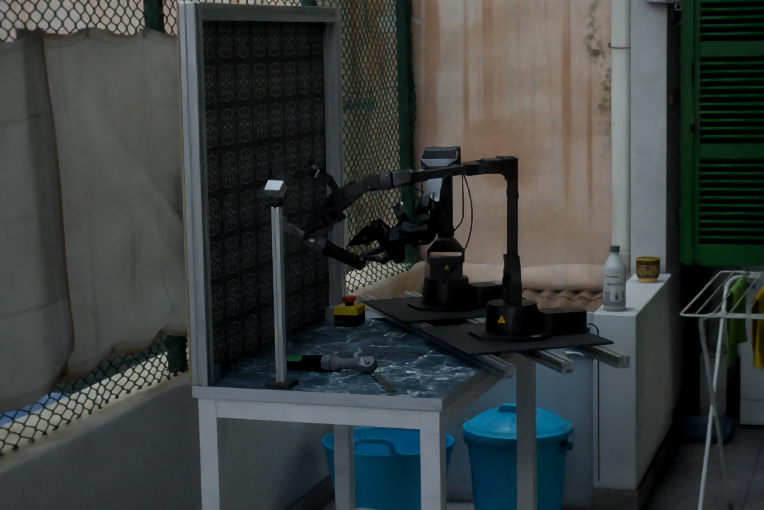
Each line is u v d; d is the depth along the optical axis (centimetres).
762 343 480.7
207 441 375.0
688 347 685.7
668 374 604.5
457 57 651.5
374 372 383.9
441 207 451.1
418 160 661.9
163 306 422.9
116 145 404.0
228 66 388.9
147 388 426.0
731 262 584.1
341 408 363.4
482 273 658.8
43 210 372.1
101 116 400.6
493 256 657.9
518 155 649.4
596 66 635.7
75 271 387.7
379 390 364.0
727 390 663.3
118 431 401.9
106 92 403.8
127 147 414.1
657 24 599.0
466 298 446.9
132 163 412.3
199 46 364.4
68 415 397.4
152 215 423.4
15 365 363.9
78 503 383.2
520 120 647.3
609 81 634.9
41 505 366.5
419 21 654.1
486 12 645.6
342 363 383.4
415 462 502.4
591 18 633.8
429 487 359.3
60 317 376.6
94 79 398.7
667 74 601.6
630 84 622.8
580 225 645.8
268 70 412.8
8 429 364.9
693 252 587.0
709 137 580.4
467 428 512.9
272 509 504.4
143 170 418.6
